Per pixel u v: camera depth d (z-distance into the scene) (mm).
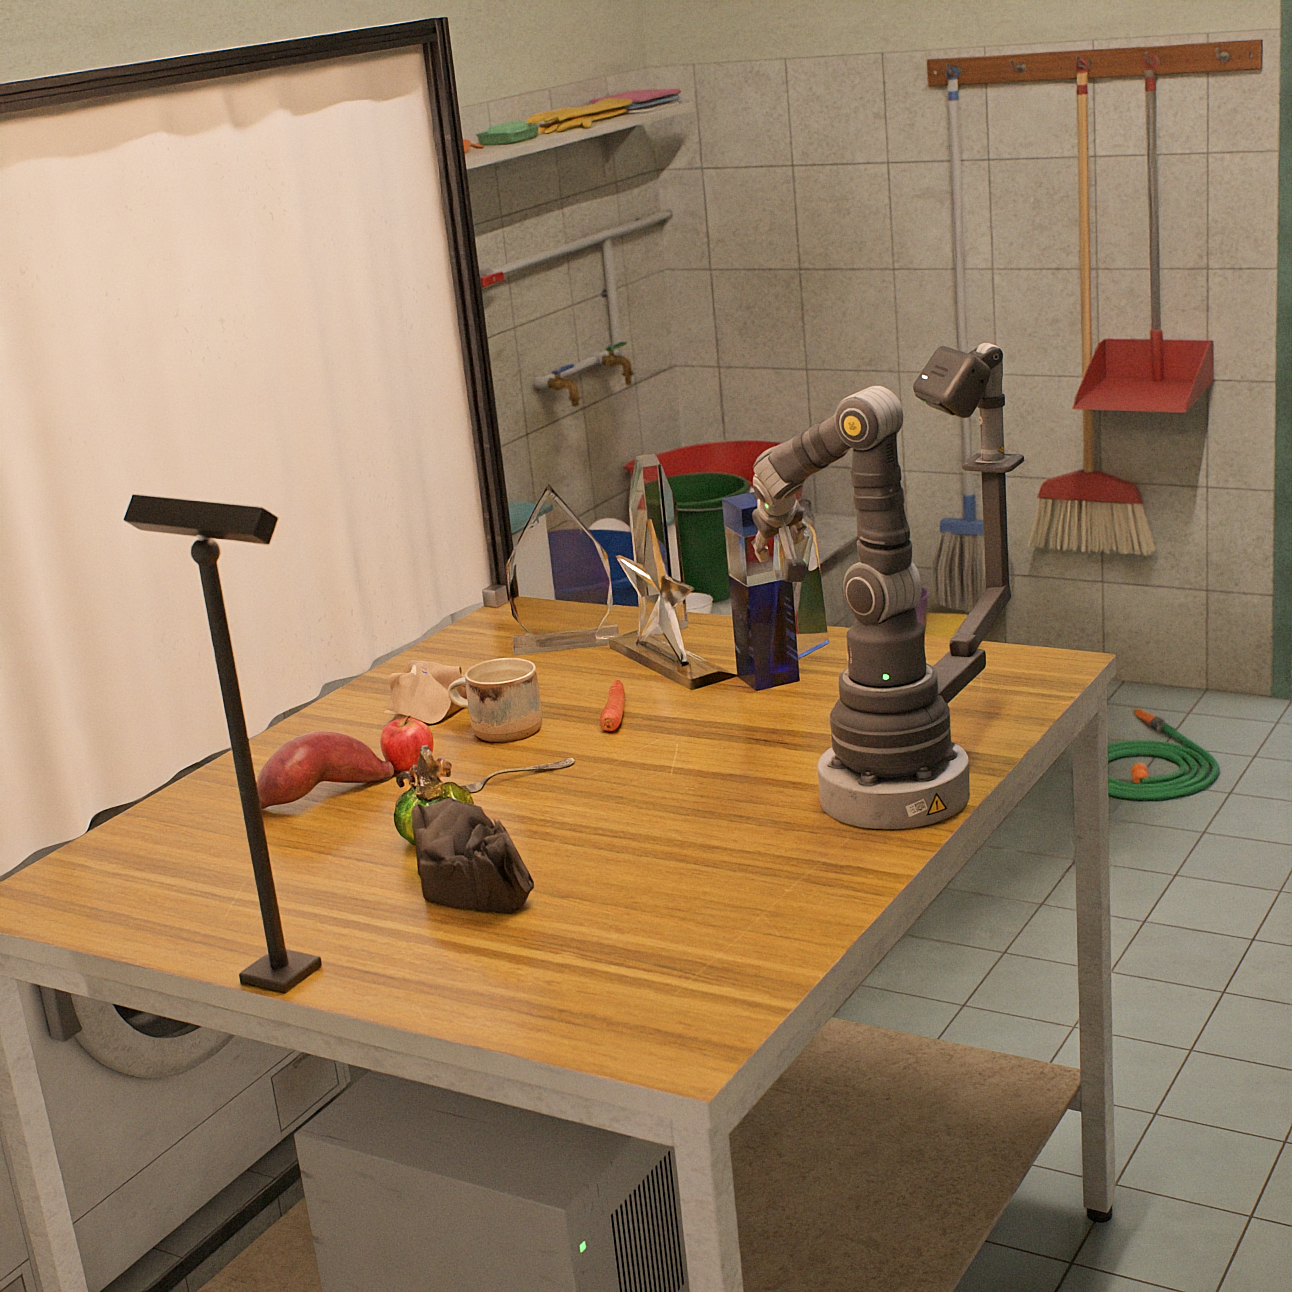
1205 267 4376
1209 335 4423
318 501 2727
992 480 2424
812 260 4851
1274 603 4551
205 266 2497
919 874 2089
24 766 2323
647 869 2151
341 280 2727
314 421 2695
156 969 2044
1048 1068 2861
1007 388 4709
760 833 2208
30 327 2263
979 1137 2719
